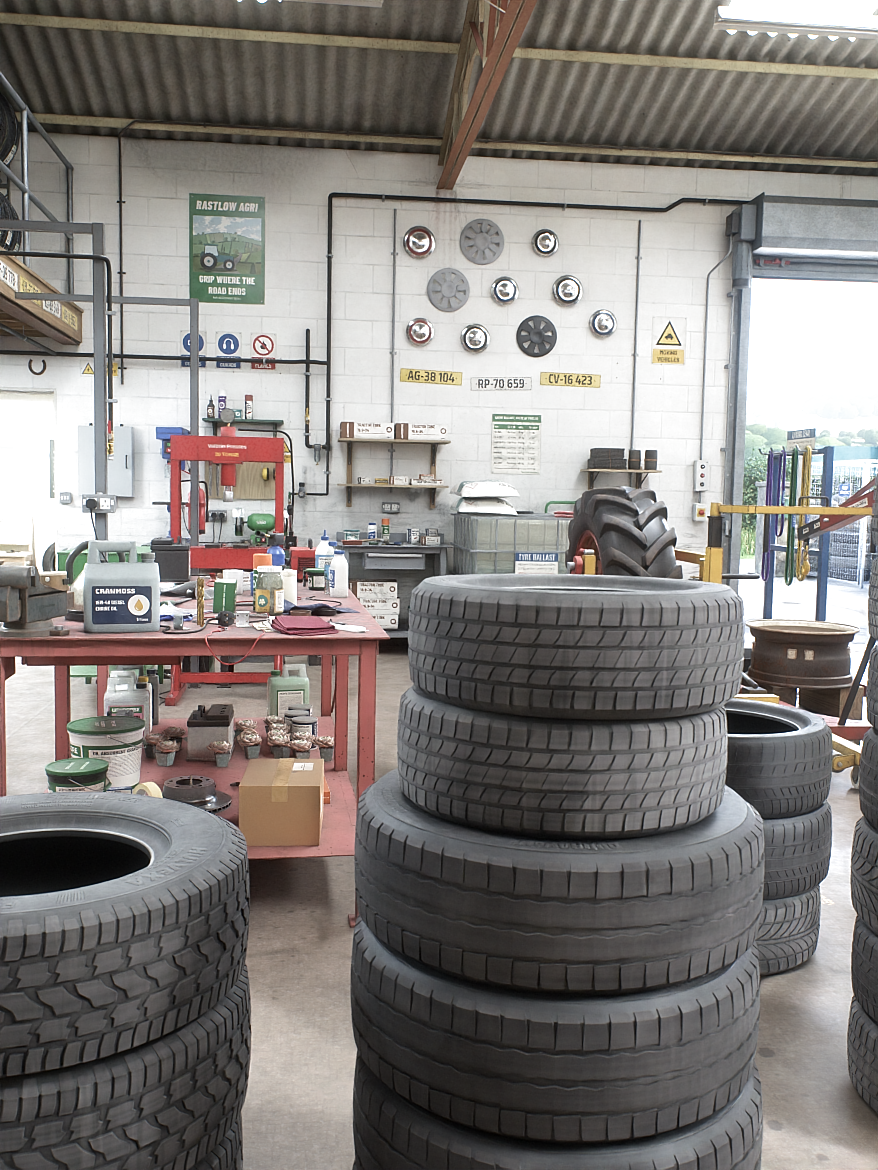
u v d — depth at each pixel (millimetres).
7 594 2986
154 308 8846
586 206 9083
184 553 4969
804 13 6912
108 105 8359
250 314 8931
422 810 1684
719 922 1557
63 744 4170
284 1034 2647
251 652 3195
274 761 3708
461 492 8295
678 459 9423
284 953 3106
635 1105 1502
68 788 3536
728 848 1579
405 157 8955
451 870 1533
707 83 8186
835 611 12885
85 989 1555
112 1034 1586
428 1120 1587
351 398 9077
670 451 9409
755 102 8421
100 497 5083
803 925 3046
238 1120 1908
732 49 7875
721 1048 1567
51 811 2072
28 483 13528
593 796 1526
